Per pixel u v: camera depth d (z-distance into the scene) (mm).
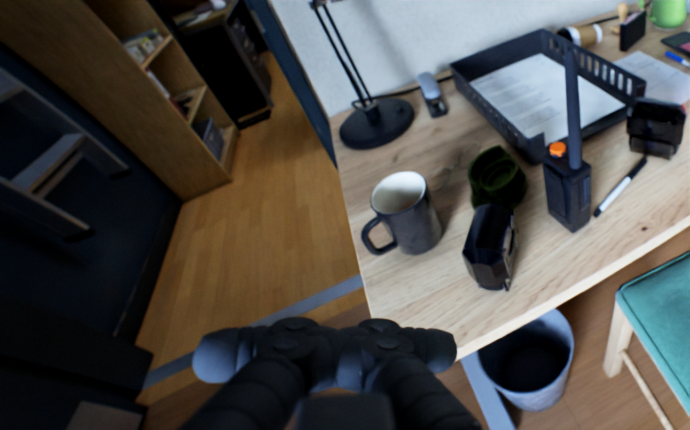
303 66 815
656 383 964
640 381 804
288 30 760
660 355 607
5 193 1080
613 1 1088
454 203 602
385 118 793
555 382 785
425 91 775
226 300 1415
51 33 1381
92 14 1400
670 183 554
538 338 1066
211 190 2008
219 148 2112
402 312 470
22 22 1338
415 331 135
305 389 106
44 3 1333
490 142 703
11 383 868
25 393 882
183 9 2534
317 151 2117
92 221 1383
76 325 1078
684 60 791
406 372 104
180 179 1896
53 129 1341
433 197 620
